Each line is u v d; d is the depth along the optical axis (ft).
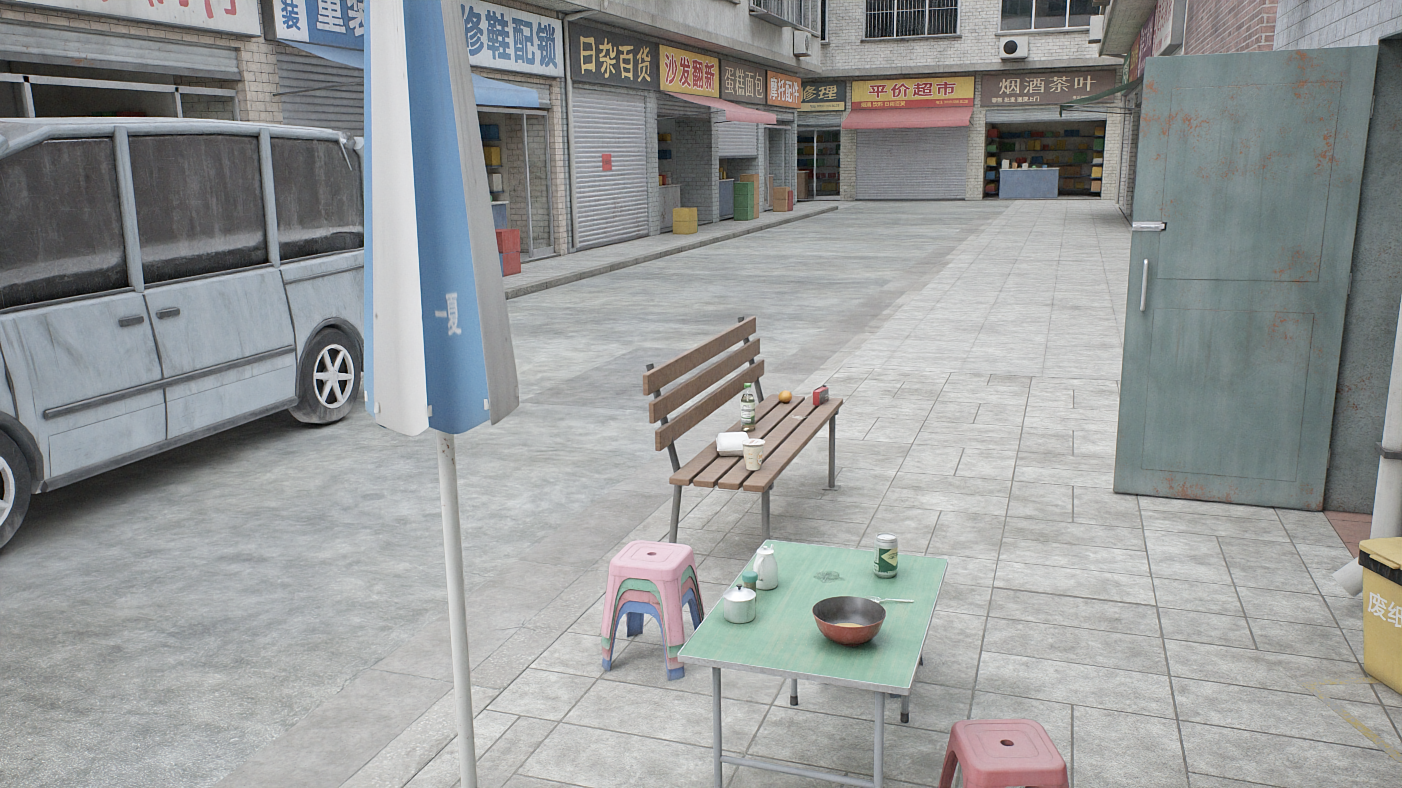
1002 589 13.525
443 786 9.515
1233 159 15.531
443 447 6.802
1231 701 10.764
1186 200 15.857
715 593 13.519
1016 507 16.558
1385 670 11.023
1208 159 15.643
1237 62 15.265
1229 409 16.256
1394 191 15.088
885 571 9.725
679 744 10.108
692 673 11.467
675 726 10.422
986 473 18.296
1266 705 10.685
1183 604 13.014
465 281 6.342
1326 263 15.405
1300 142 15.196
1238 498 16.487
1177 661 11.595
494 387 6.679
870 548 14.952
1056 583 13.675
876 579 9.740
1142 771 9.588
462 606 7.064
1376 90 14.903
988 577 13.895
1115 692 10.958
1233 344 16.046
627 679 11.362
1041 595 13.319
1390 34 14.237
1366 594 11.154
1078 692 10.965
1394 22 14.146
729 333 16.489
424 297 6.234
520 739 10.245
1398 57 14.745
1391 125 14.934
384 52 6.100
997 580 13.793
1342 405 15.868
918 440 20.416
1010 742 8.603
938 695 10.936
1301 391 15.861
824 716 10.564
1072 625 12.482
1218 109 15.464
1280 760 9.745
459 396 6.460
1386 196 15.131
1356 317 15.566
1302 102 15.087
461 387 6.453
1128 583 13.649
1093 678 11.248
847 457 19.371
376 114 6.158
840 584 9.640
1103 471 18.316
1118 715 10.520
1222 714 10.523
